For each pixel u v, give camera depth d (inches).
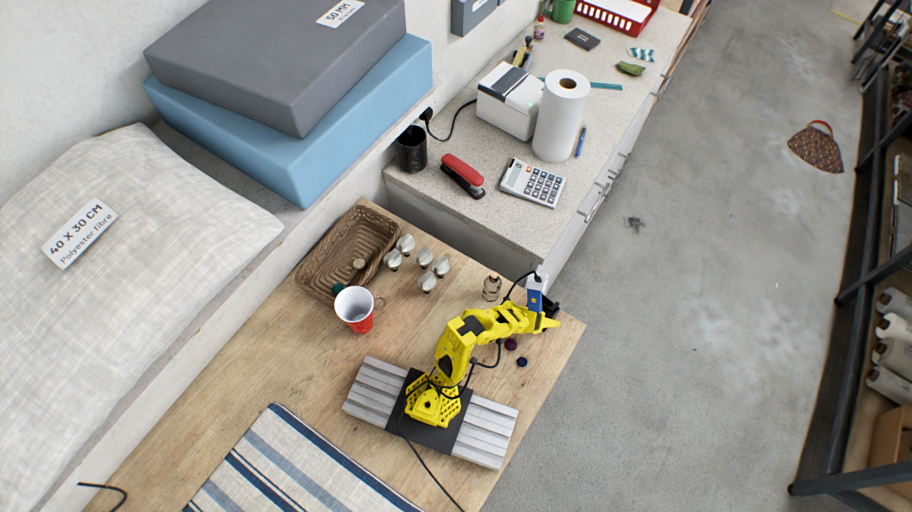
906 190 79.13
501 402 37.55
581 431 69.15
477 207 46.39
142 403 16.90
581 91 42.31
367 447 35.66
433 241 45.29
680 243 86.40
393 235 43.14
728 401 71.04
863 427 59.18
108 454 32.50
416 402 33.06
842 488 53.34
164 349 16.55
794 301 80.12
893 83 98.76
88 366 14.03
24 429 12.93
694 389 72.18
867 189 94.52
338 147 20.61
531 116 47.54
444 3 42.55
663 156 97.67
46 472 13.34
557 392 72.25
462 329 28.73
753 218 89.65
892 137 86.26
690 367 74.08
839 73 116.64
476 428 35.24
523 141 50.99
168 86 21.18
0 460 12.42
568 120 44.14
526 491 64.82
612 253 85.17
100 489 33.13
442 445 34.10
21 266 14.76
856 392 71.02
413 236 45.57
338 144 20.49
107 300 14.58
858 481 50.04
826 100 110.00
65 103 19.12
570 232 58.76
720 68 114.49
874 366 63.89
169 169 17.81
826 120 105.90
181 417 36.42
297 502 33.34
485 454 34.25
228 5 21.32
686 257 84.84
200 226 16.59
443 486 34.25
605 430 69.17
